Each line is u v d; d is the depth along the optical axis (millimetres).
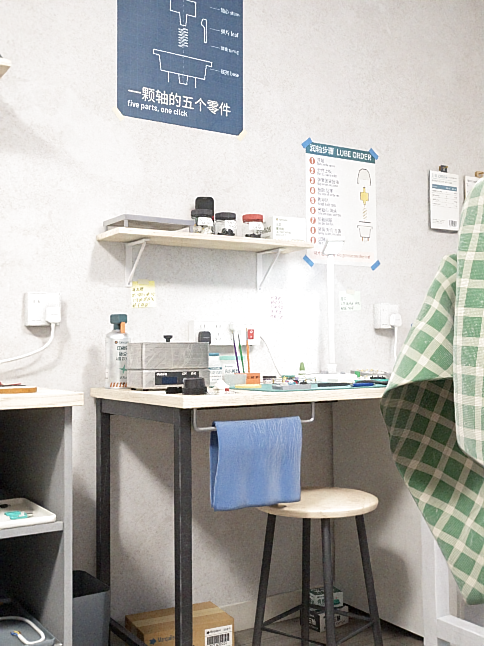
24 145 2033
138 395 1814
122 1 2197
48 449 1558
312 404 1835
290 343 2460
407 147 2765
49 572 1542
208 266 2312
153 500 2188
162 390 1901
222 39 2369
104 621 1824
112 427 2131
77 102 2115
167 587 2200
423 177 2801
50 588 1535
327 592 1824
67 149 2094
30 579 1649
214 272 2322
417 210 2779
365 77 2672
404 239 2740
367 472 2370
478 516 884
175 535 1668
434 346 819
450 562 905
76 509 2068
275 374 2425
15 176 2017
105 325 2132
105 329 2131
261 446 1721
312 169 2532
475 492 890
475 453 766
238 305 2363
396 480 2261
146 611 2163
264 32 2454
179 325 2253
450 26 2905
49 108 2072
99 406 2057
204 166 2319
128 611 2135
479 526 882
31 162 2041
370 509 1881
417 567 2185
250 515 2356
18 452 1741
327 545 1843
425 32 2834
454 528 901
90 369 2104
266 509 1884
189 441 1671
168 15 2273
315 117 2549
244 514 2345
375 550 2335
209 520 2280
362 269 2631
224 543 2304
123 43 2193
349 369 2584
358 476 2405
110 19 2176
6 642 1472
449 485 908
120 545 2130
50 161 2068
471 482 894
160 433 2207
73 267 2090
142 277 2197
